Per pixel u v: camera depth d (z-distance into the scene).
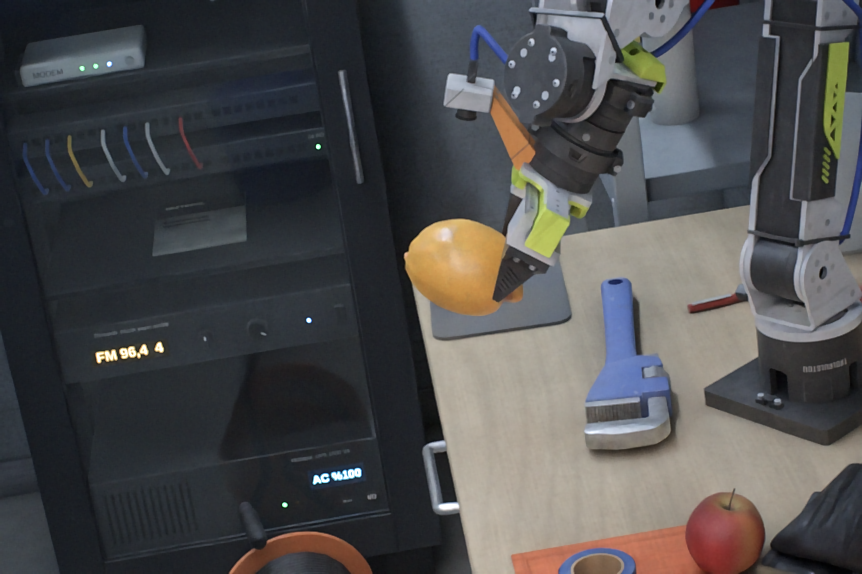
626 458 1.844
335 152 3.053
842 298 1.843
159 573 3.299
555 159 1.614
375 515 3.294
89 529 3.257
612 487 1.801
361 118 3.036
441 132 3.669
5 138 3.006
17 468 3.841
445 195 3.715
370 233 3.107
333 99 3.022
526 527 1.761
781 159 1.801
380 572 3.390
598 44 1.563
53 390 3.161
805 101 1.769
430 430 3.859
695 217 2.313
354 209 3.090
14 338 3.122
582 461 1.850
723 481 1.784
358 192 3.080
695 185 2.394
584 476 1.825
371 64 3.610
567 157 1.606
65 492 3.229
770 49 1.787
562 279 2.203
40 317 3.113
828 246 1.812
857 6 1.739
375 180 3.075
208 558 3.296
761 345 1.868
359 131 3.044
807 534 1.642
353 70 3.007
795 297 1.815
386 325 3.167
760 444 1.832
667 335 2.055
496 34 3.609
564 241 2.304
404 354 3.188
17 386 3.153
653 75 1.606
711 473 1.799
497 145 3.687
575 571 1.661
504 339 2.099
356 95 3.022
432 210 3.724
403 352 3.187
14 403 3.799
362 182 3.029
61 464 3.210
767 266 1.819
